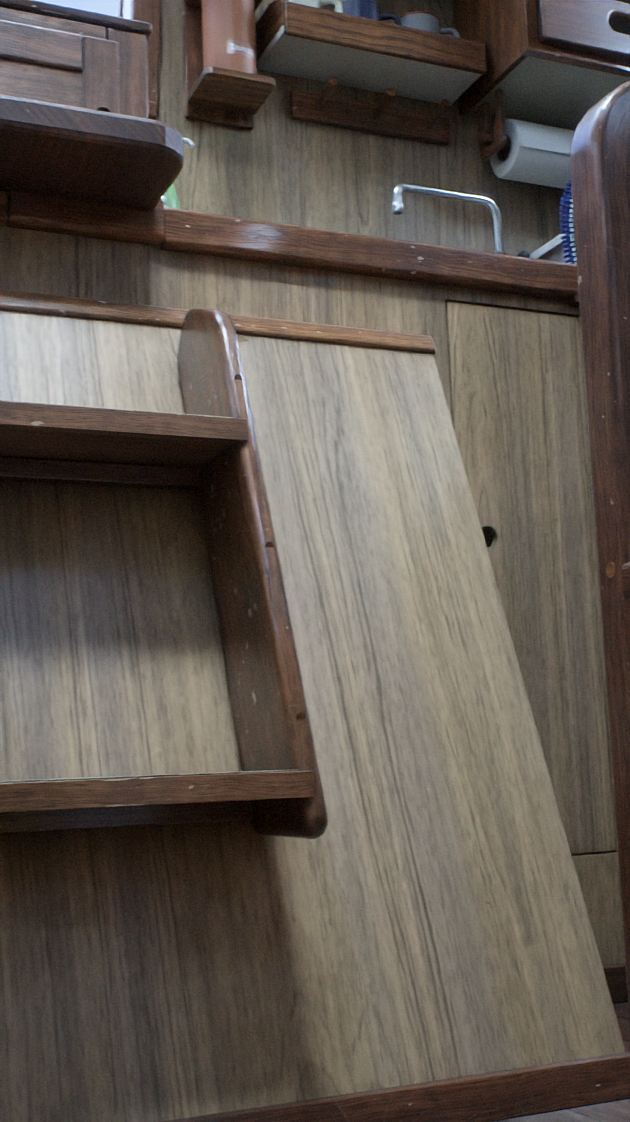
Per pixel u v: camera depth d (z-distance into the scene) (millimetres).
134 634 1237
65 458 1273
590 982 1224
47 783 981
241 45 1927
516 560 1674
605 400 909
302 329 1516
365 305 1642
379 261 1637
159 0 1983
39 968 1050
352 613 1341
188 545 1311
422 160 2145
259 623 1166
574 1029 1194
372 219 2089
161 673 1226
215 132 2001
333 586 1350
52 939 1066
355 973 1145
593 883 1646
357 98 2113
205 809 1146
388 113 2114
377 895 1191
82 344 1393
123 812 1116
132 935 1091
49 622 1211
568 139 2128
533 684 1656
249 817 1160
